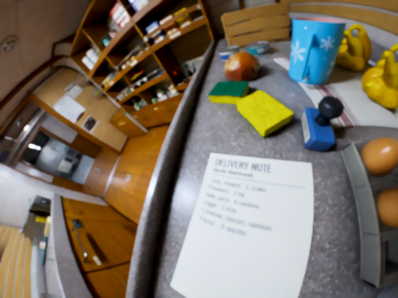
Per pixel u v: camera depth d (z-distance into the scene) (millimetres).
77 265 196
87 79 1162
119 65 935
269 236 87
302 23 89
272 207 101
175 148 190
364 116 84
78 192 1201
